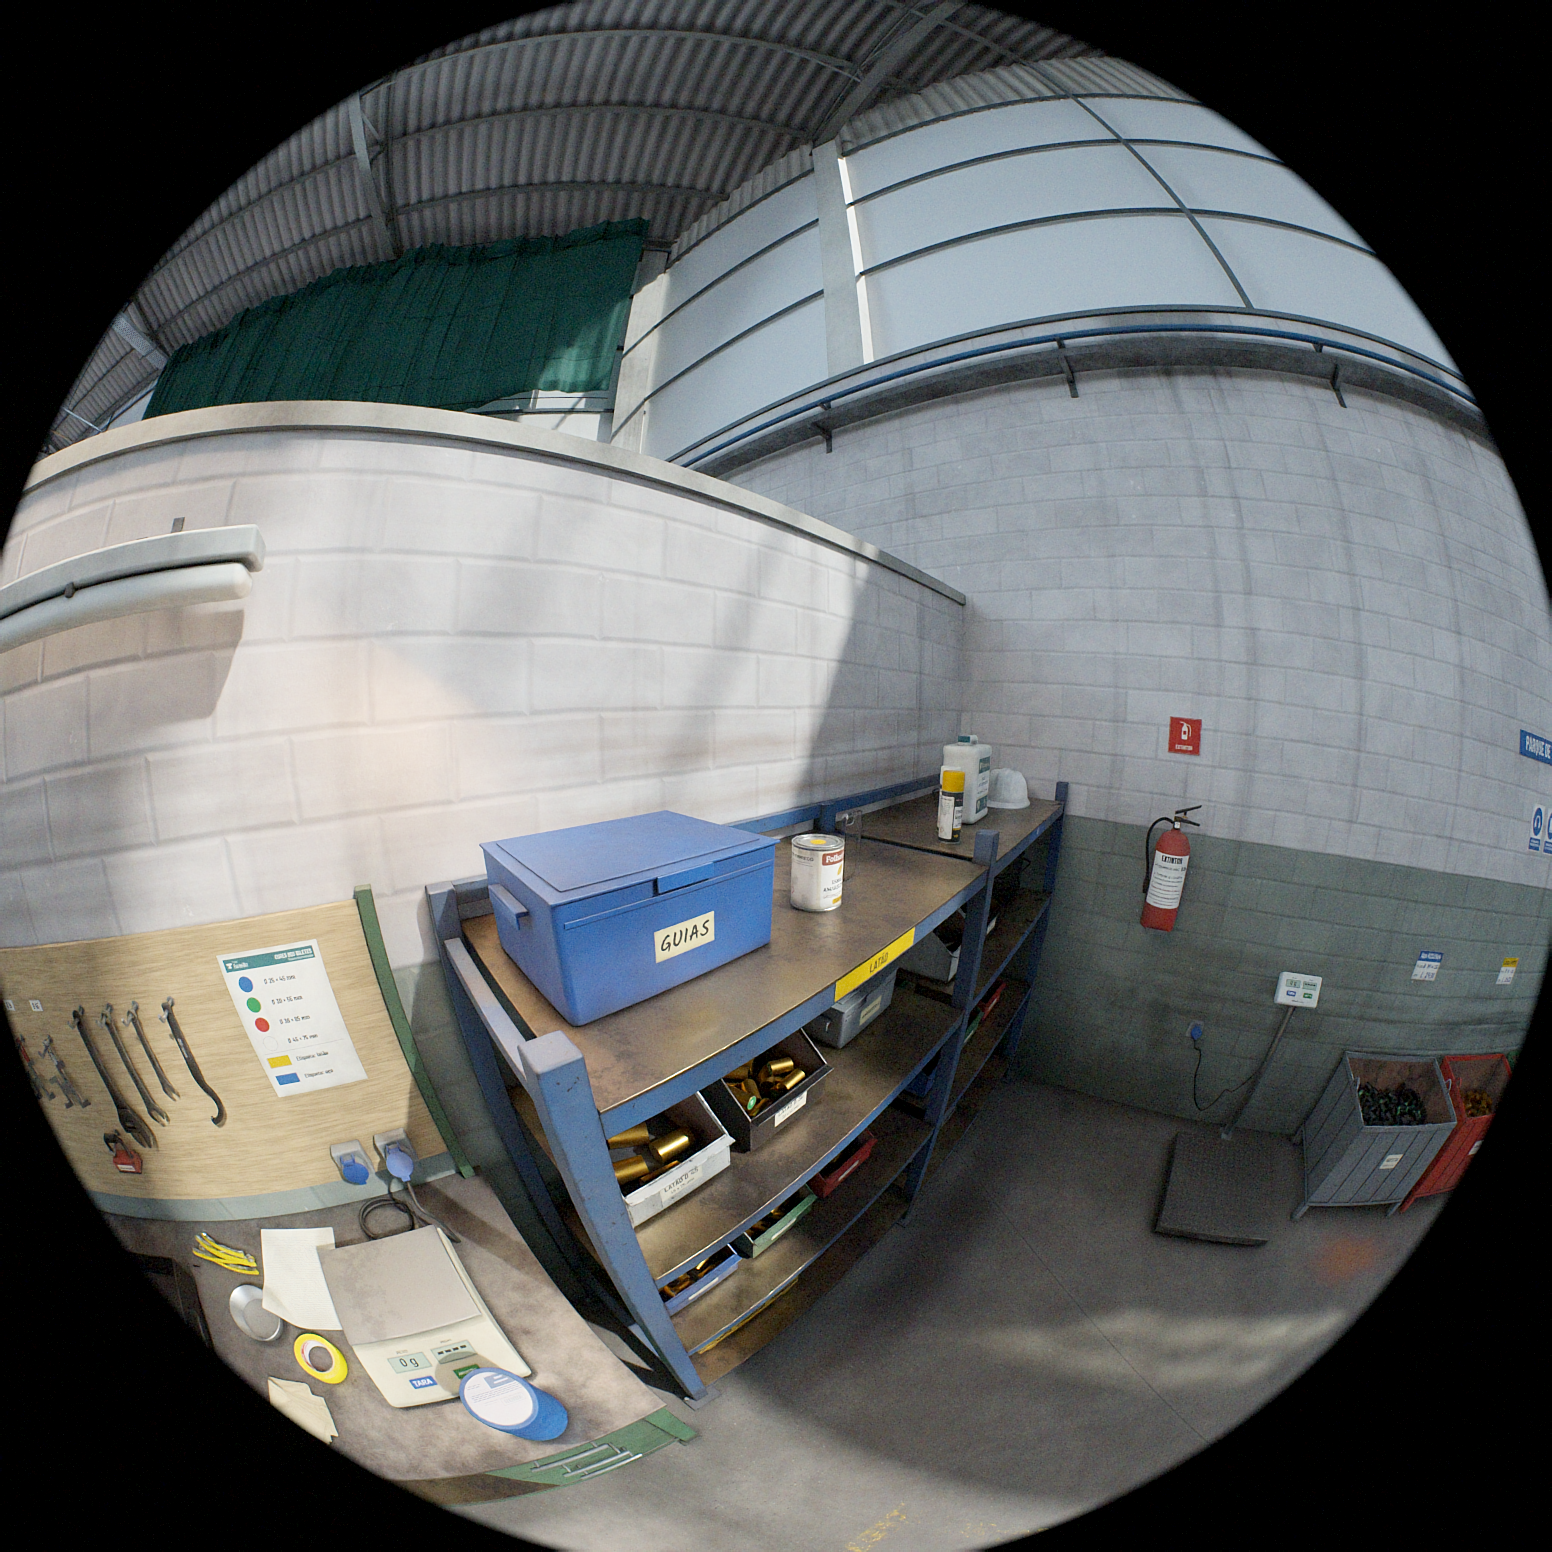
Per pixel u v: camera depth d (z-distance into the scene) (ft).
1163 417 4.321
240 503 1.214
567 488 2.693
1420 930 2.087
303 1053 1.647
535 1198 2.686
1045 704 6.560
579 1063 1.219
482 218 7.765
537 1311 1.436
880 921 2.791
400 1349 0.675
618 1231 1.331
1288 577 3.637
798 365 9.116
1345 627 3.088
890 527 7.918
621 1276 1.337
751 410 10.287
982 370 5.598
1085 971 6.329
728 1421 1.673
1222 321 2.831
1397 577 2.152
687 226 10.987
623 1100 1.350
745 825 4.098
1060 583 6.115
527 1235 2.750
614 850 2.184
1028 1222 3.996
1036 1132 5.611
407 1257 1.329
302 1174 1.410
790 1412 1.808
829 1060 3.366
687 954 2.098
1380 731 2.839
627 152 6.551
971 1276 3.382
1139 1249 2.887
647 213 9.952
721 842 2.361
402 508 1.970
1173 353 3.538
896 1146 3.928
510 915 1.794
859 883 3.419
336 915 1.904
